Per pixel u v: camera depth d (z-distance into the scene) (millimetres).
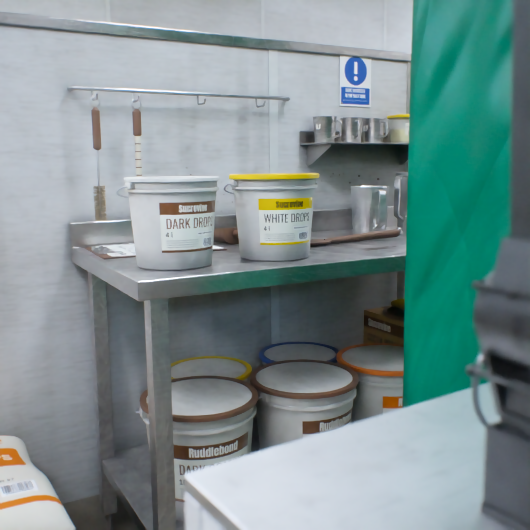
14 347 1679
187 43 1806
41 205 1667
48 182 1669
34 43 1610
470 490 489
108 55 1703
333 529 438
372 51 2112
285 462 538
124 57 1724
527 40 380
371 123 2052
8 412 1693
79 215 1719
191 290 1255
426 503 470
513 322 392
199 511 502
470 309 1057
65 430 1774
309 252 1573
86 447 1810
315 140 1989
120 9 4377
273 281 1345
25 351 1694
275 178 1374
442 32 1079
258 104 1940
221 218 1901
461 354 1088
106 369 1728
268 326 2058
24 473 1330
